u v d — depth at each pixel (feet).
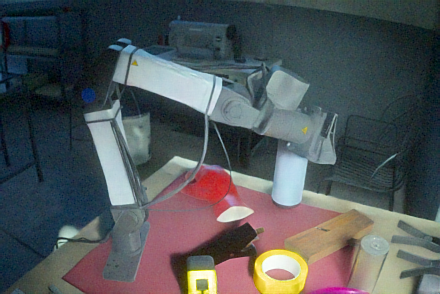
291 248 2.696
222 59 9.363
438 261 2.460
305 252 2.602
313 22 9.323
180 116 11.727
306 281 2.452
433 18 7.871
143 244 2.702
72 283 2.311
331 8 8.972
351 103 9.683
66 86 13.576
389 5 8.274
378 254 1.987
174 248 2.738
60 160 9.622
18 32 14.527
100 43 12.646
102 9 12.071
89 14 12.398
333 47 9.343
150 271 2.500
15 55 12.973
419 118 8.959
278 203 3.205
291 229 2.988
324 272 2.529
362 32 8.853
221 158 10.101
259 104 2.123
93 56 13.009
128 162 2.220
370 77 9.193
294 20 9.525
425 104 8.401
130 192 2.352
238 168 9.642
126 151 2.194
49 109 13.080
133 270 2.446
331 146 2.452
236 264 2.608
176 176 3.697
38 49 12.442
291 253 2.533
